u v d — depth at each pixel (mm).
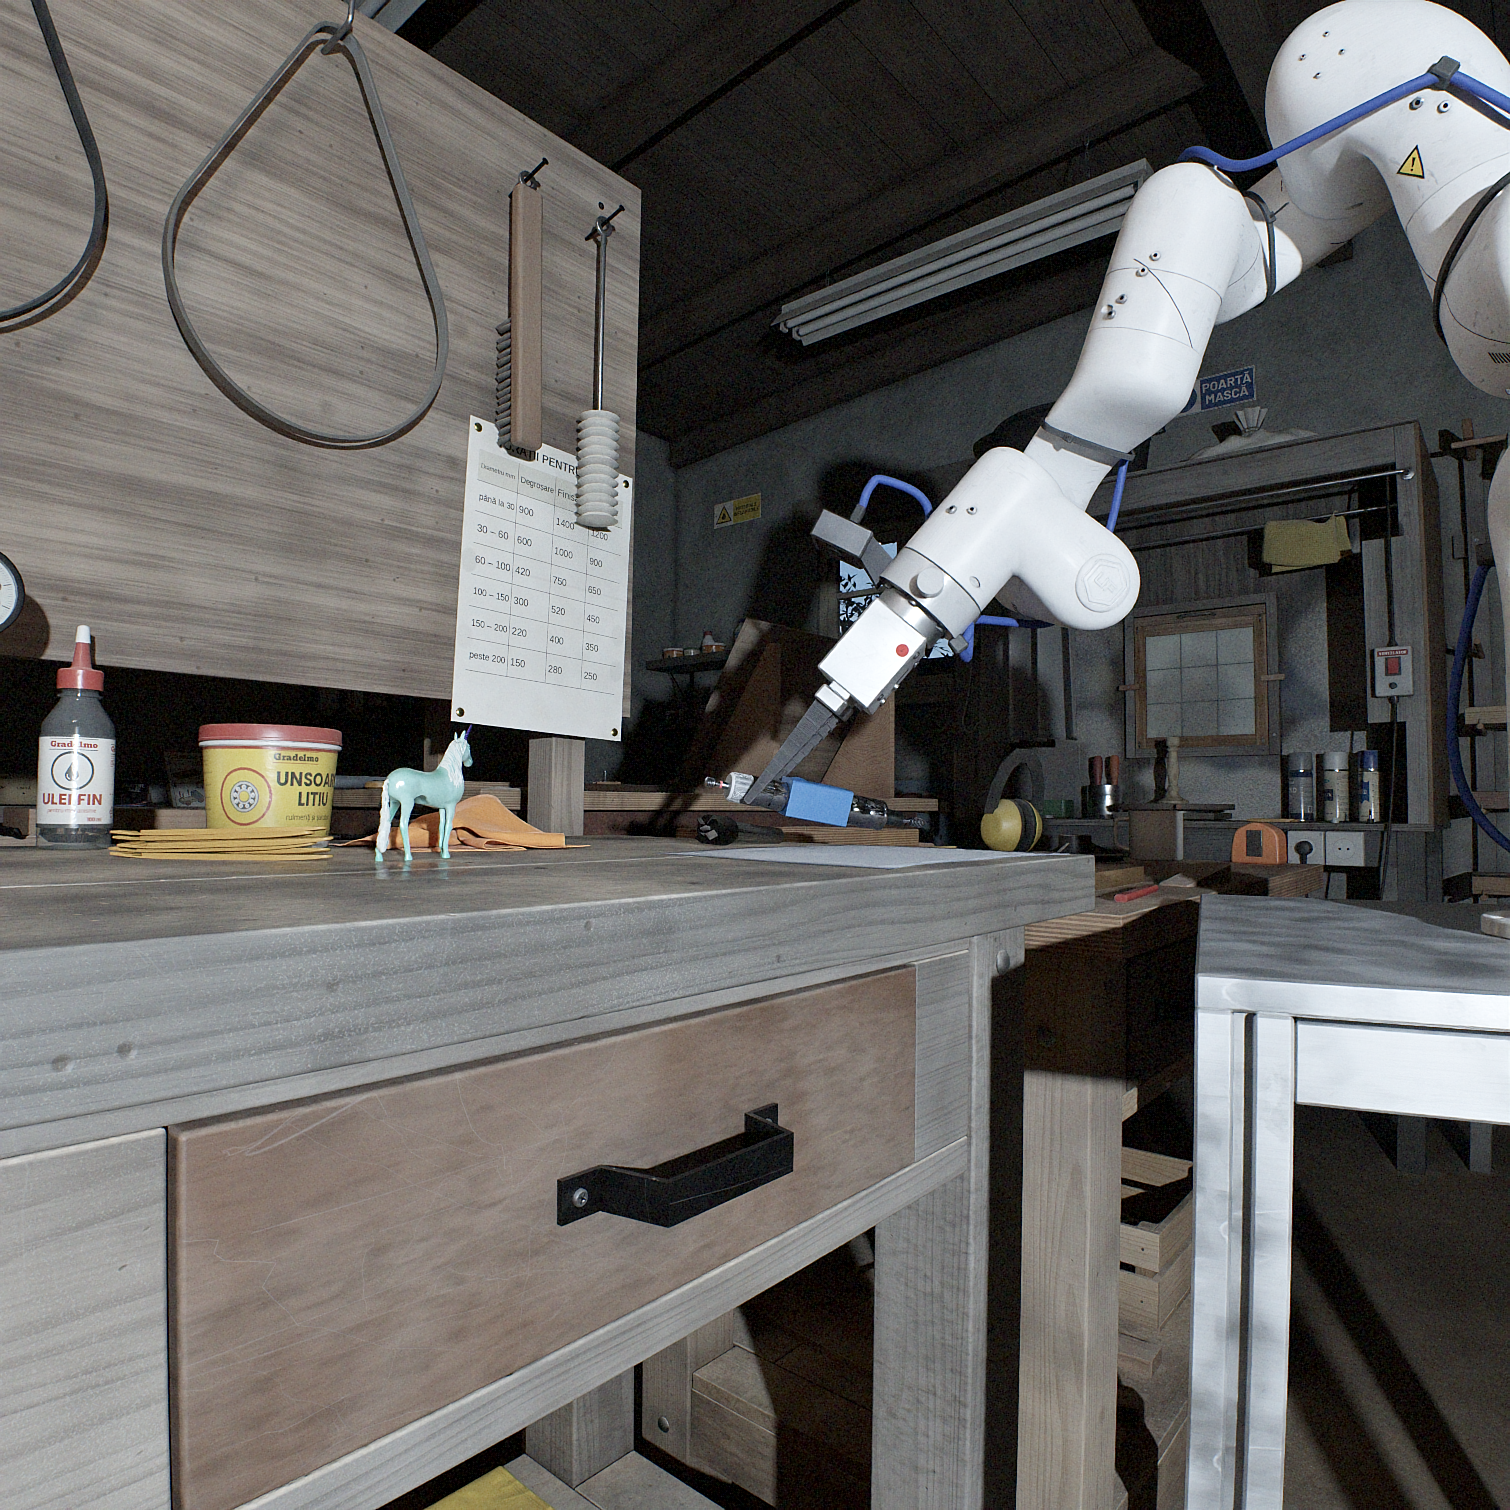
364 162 820
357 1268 308
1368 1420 1285
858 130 2706
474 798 731
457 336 892
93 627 659
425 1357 326
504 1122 354
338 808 1382
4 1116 204
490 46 2347
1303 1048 395
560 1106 374
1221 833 2534
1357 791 2670
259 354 750
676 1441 1083
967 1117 633
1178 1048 982
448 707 1256
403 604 845
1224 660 2903
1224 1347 400
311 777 660
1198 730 2946
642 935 355
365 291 821
